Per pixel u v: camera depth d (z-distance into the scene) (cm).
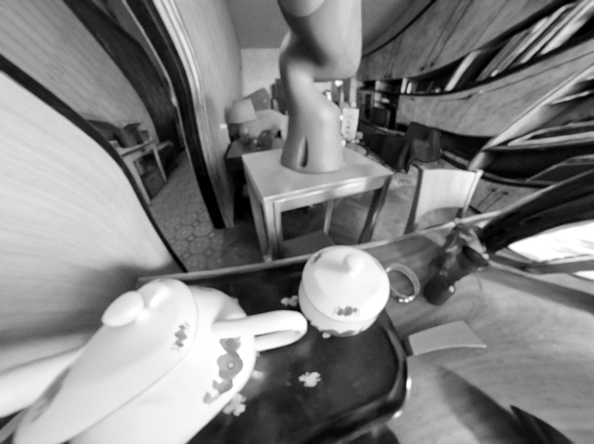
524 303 20.2
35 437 6.3
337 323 14.7
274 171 53.5
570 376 15.7
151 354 7.0
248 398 13.2
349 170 54.4
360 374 15.0
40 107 18.9
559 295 21.5
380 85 296.0
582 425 13.9
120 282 22.2
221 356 10.3
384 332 18.6
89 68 160.2
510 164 155.7
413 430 11.9
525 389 14.4
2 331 15.1
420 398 13.1
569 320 19.2
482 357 15.5
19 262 15.6
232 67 186.3
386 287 15.7
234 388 10.2
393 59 229.8
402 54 214.6
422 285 23.6
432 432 12.0
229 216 139.7
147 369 6.8
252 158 63.7
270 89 435.7
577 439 13.4
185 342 8.2
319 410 12.5
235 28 260.9
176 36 59.6
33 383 10.1
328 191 48.4
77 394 6.4
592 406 14.7
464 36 160.0
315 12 20.6
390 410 11.8
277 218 46.9
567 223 20.1
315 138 47.3
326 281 15.6
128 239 25.9
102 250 20.3
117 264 22.3
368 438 11.5
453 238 23.4
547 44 131.7
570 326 18.8
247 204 173.3
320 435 11.1
